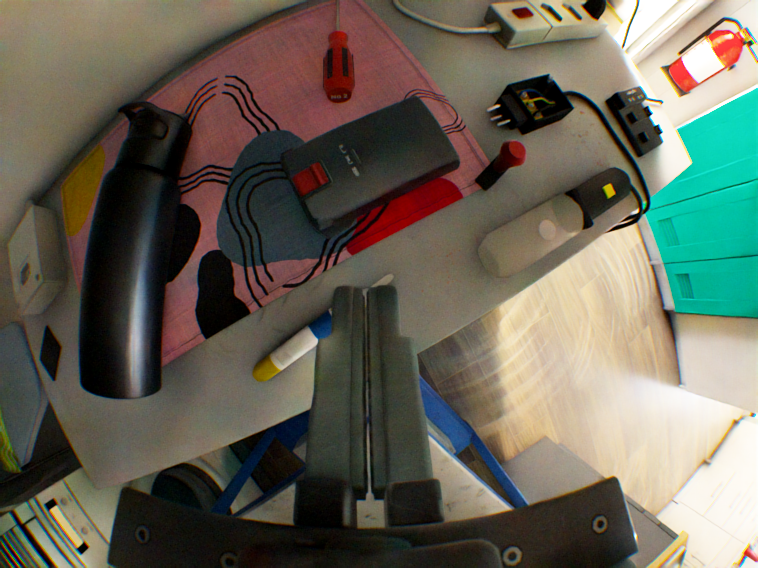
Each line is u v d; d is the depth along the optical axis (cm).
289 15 26.9
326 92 24.4
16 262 20.7
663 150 28.3
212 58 26.3
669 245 102.5
